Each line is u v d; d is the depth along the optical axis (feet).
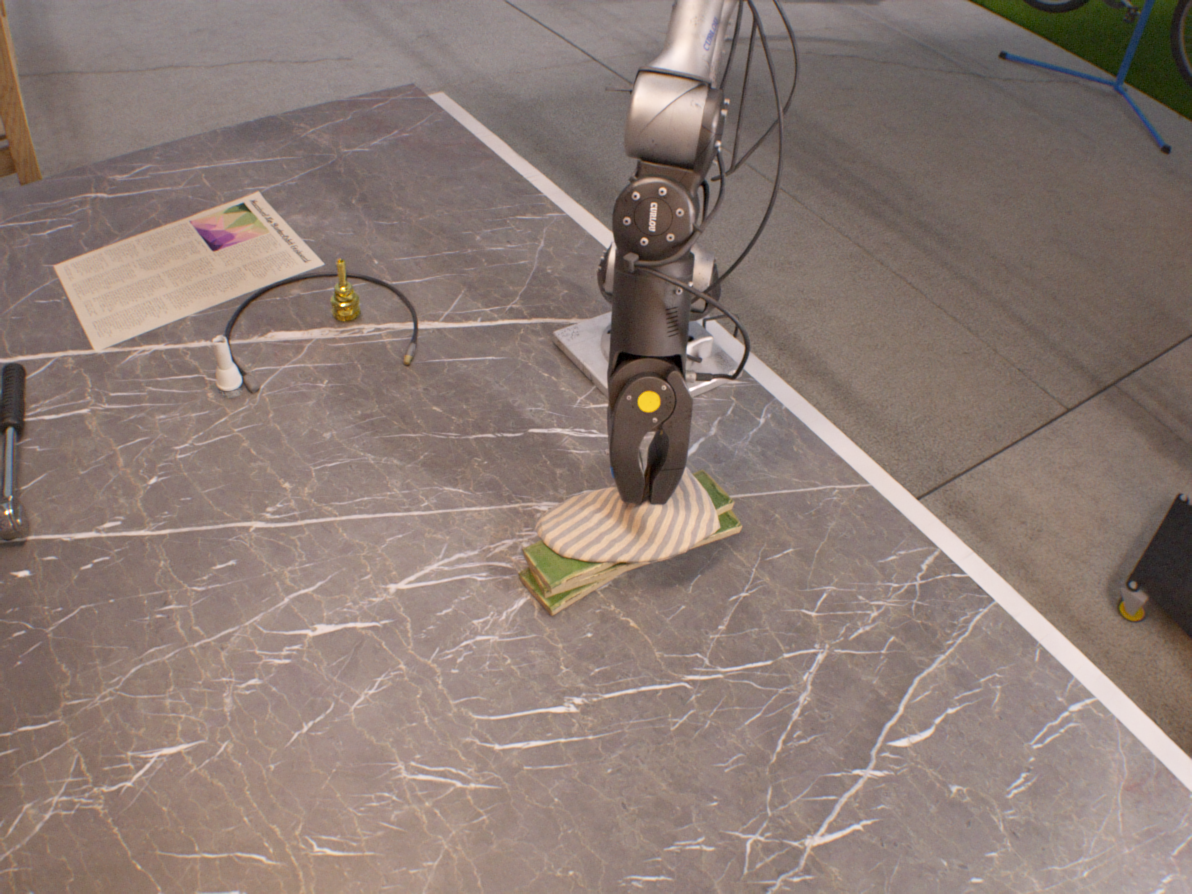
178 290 3.490
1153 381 8.612
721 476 3.054
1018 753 2.405
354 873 2.032
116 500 2.730
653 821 2.203
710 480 2.892
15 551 2.546
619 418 2.495
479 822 2.158
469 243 3.877
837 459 3.162
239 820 2.085
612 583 2.708
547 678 2.463
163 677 2.329
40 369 3.108
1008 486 7.343
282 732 2.265
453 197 4.130
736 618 2.659
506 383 3.276
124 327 3.307
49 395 3.020
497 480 2.949
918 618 2.712
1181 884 2.132
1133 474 7.601
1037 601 6.514
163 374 3.148
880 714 2.468
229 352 3.003
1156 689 6.019
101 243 3.683
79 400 3.018
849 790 2.300
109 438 2.908
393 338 3.394
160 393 3.080
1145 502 7.366
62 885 1.894
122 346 3.233
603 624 2.603
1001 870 2.158
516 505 2.884
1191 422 8.218
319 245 3.779
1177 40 12.280
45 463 2.801
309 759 2.223
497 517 2.842
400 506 2.835
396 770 2.231
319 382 3.192
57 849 1.954
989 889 2.121
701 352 3.372
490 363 3.344
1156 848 2.208
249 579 2.585
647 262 2.323
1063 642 2.699
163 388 3.099
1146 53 16.490
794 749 2.374
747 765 2.332
